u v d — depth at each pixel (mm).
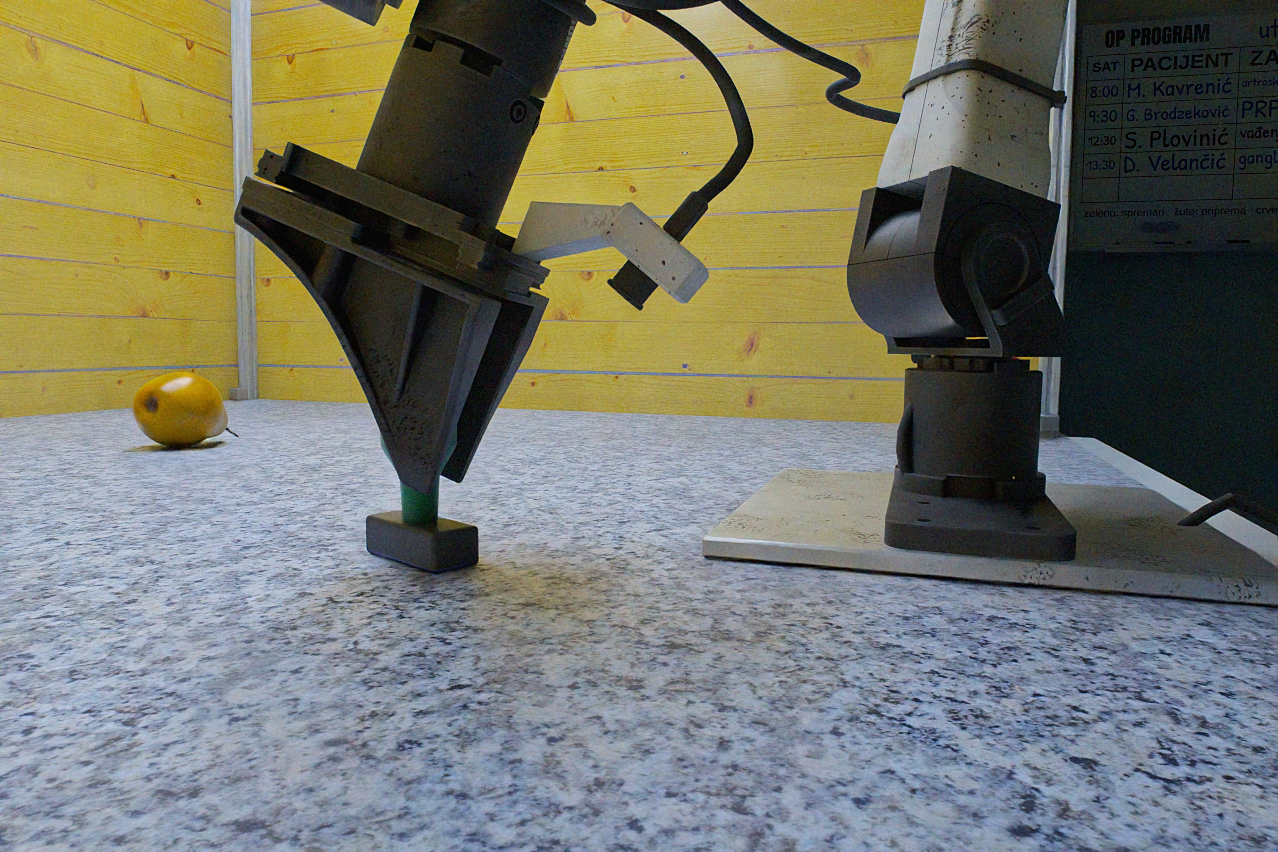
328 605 281
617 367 1083
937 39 386
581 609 281
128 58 1056
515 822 155
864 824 155
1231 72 2052
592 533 394
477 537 333
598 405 1096
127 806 157
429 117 301
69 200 991
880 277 393
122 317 1066
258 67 1224
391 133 305
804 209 993
